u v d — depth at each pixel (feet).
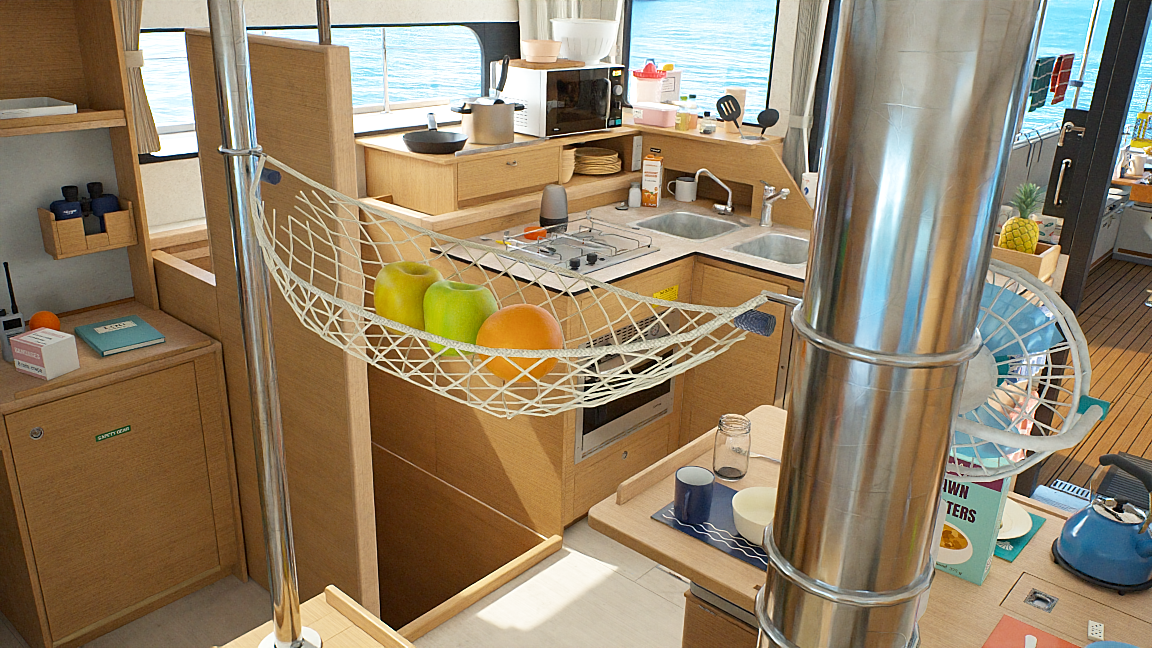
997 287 9.569
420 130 11.987
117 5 8.727
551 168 11.609
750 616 7.006
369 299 11.298
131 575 8.349
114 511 8.060
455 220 10.318
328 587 4.356
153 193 9.565
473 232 10.670
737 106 12.164
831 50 11.581
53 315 8.221
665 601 9.211
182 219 9.876
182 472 8.463
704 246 10.646
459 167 10.437
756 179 11.809
